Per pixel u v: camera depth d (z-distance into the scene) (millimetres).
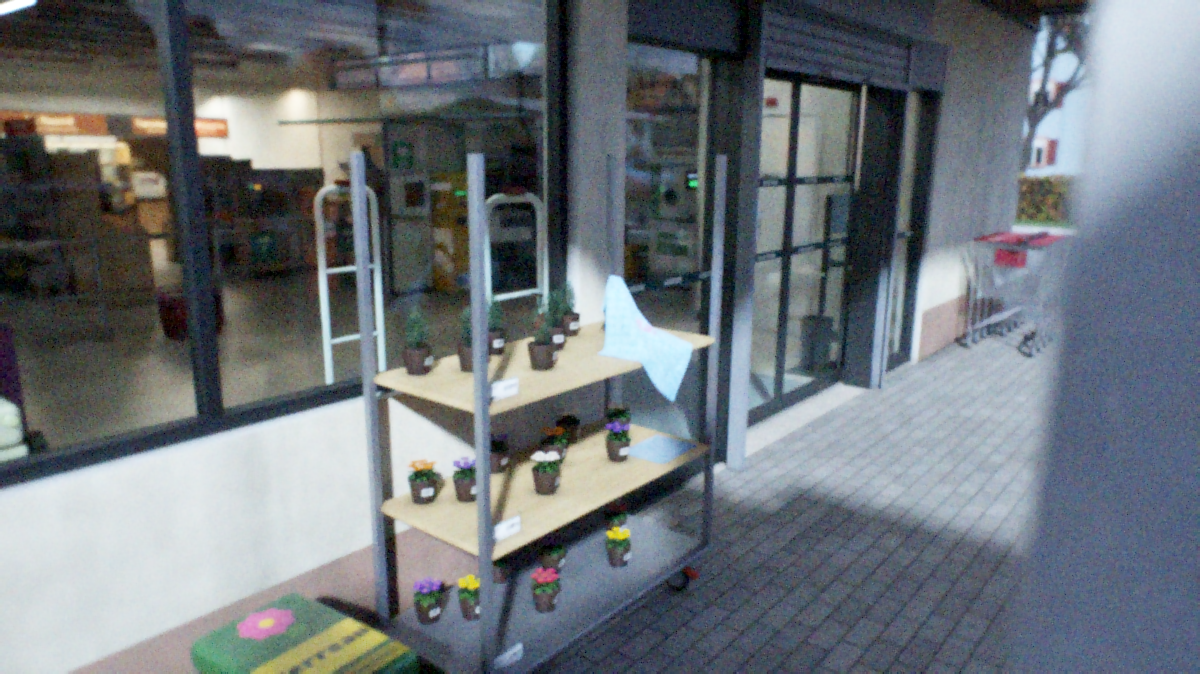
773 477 4543
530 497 2754
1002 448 5018
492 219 10475
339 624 2216
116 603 2156
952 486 4437
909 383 6429
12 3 7219
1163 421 441
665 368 2897
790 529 3915
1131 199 435
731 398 4579
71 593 2067
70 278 9634
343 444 2634
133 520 2159
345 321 8609
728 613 3197
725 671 2839
